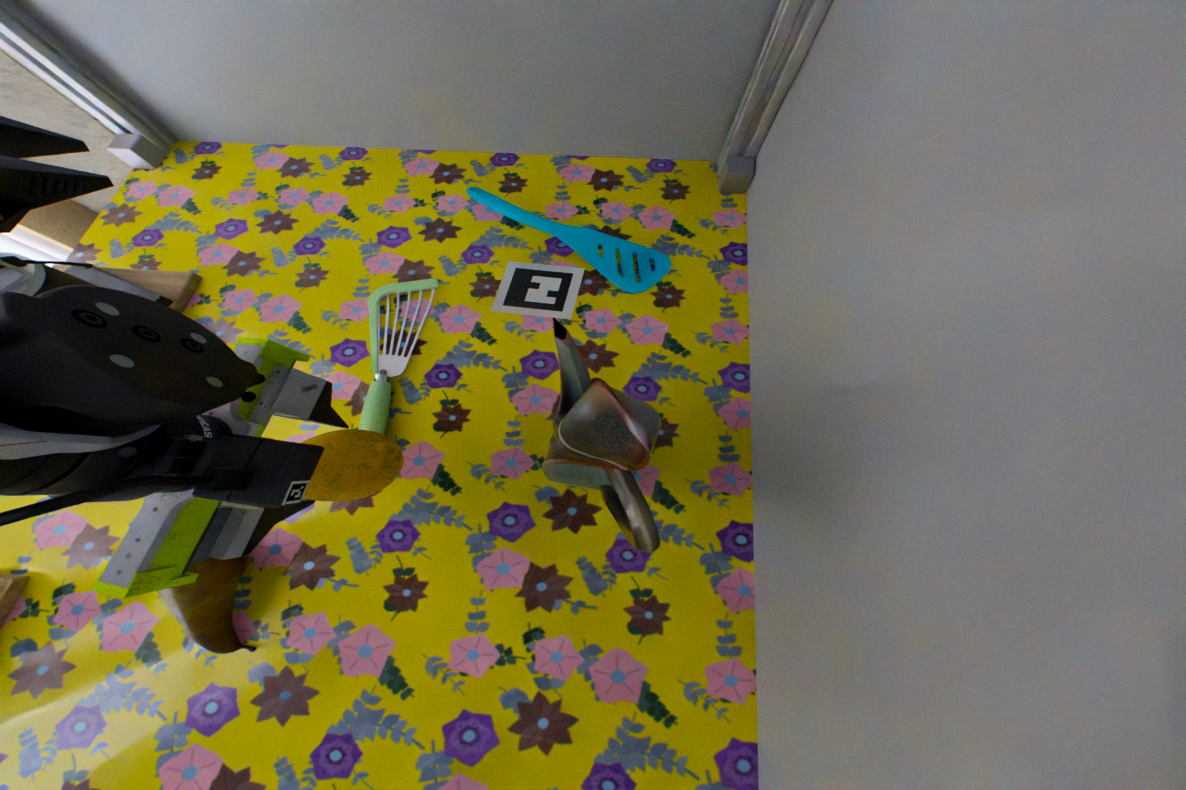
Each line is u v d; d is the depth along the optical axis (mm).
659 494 392
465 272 493
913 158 223
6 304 103
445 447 413
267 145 584
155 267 506
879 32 271
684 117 493
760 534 361
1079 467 129
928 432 190
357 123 538
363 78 475
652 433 158
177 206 543
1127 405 119
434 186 547
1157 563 109
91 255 515
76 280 425
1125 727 112
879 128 258
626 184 541
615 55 429
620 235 510
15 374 109
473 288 485
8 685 344
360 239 516
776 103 436
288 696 337
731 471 398
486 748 322
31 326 105
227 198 547
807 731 256
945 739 163
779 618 309
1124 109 129
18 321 103
